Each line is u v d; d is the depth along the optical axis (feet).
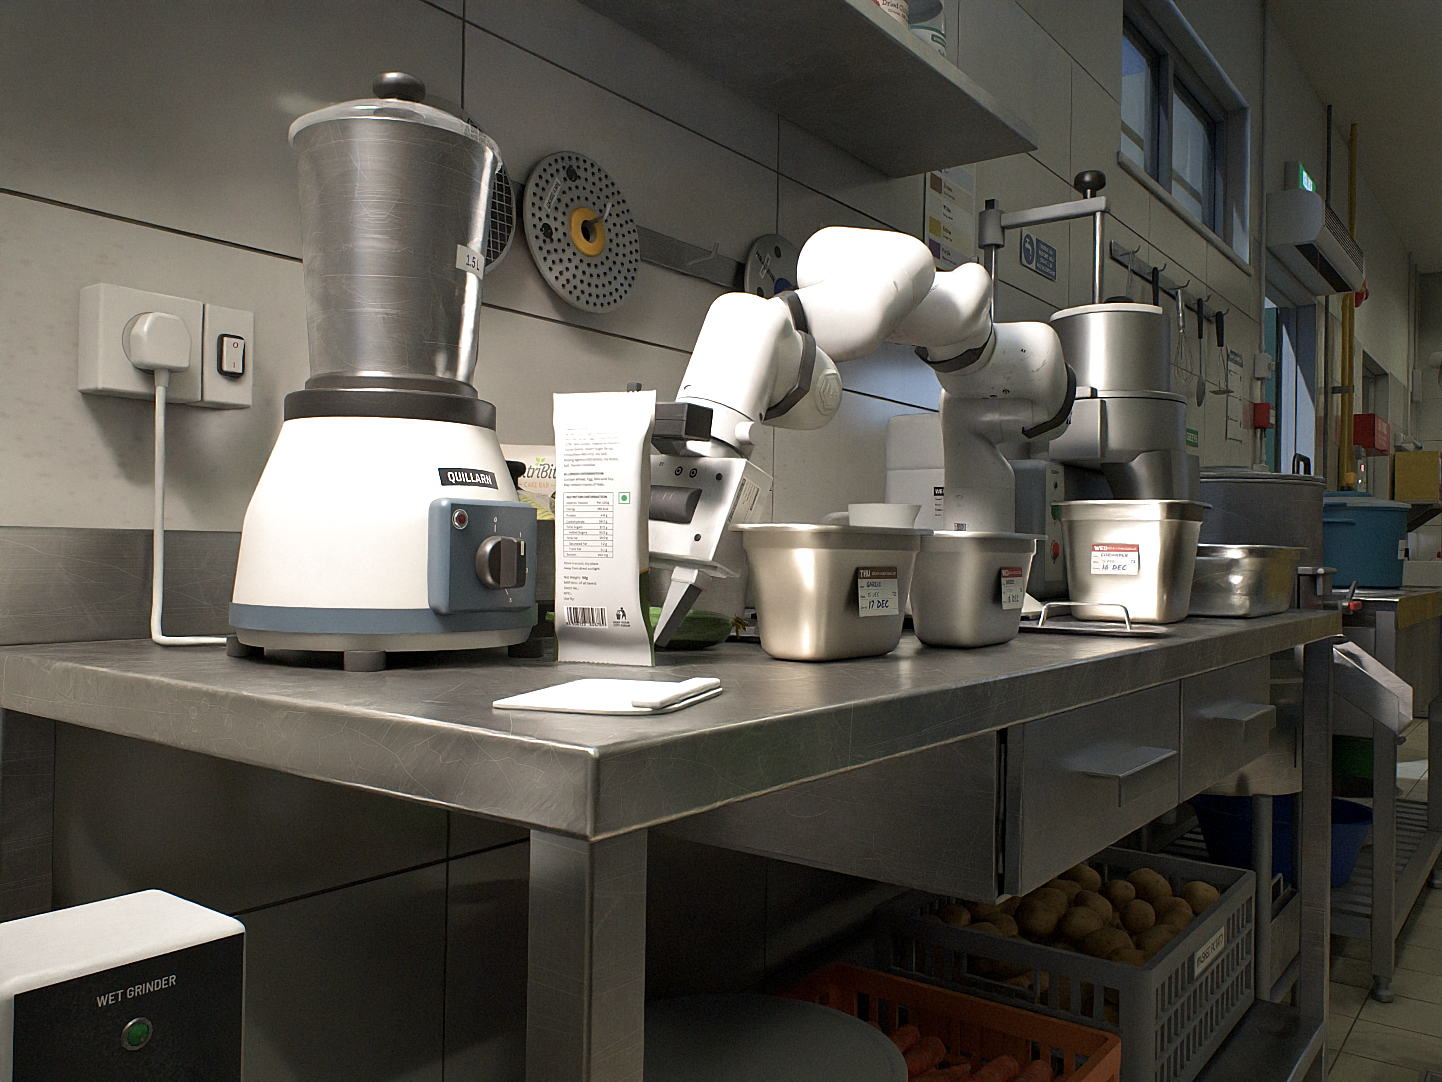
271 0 3.450
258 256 3.422
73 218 3.004
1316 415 16.764
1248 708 4.461
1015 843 2.795
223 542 3.258
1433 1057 7.149
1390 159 19.231
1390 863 8.007
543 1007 1.617
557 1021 1.600
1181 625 4.523
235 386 3.227
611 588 2.550
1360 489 18.302
